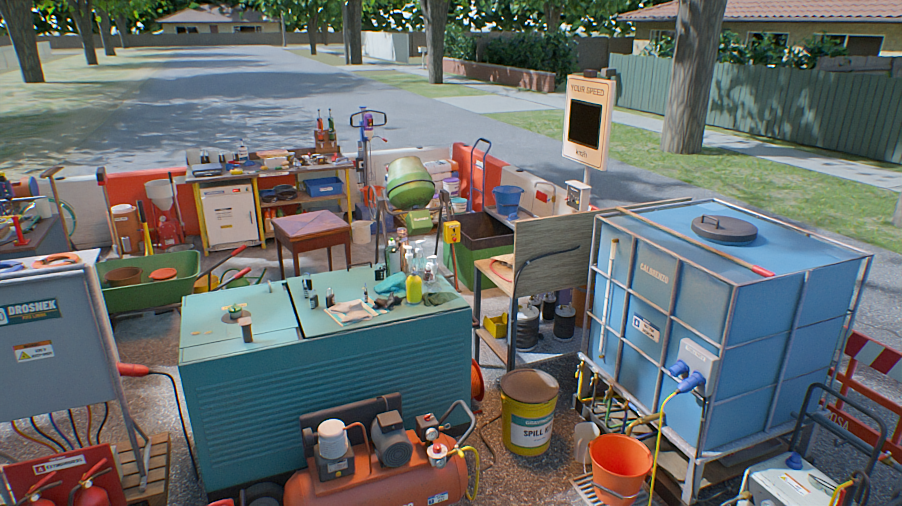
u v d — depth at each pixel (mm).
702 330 2575
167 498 2968
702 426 2613
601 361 3367
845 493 2252
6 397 2584
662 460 3080
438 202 6785
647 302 2872
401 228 3187
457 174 7296
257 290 3088
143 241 6199
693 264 2543
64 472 2527
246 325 2547
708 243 2821
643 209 3294
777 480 2566
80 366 2665
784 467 2642
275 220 4867
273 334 2652
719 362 2479
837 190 8450
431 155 7576
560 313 3768
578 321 4015
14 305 2463
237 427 2623
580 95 4372
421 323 2813
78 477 2560
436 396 3017
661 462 3066
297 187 6620
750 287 2402
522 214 5737
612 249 3107
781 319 2574
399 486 2521
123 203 6321
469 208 7042
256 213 6740
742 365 2583
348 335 2677
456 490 2621
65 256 2634
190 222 6584
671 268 2704
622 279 3067
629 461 3022
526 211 5750
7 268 2541
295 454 2801
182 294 4291
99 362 2693
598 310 3319
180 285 4226
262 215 6428
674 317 2711
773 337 2600
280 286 3135
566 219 3308
